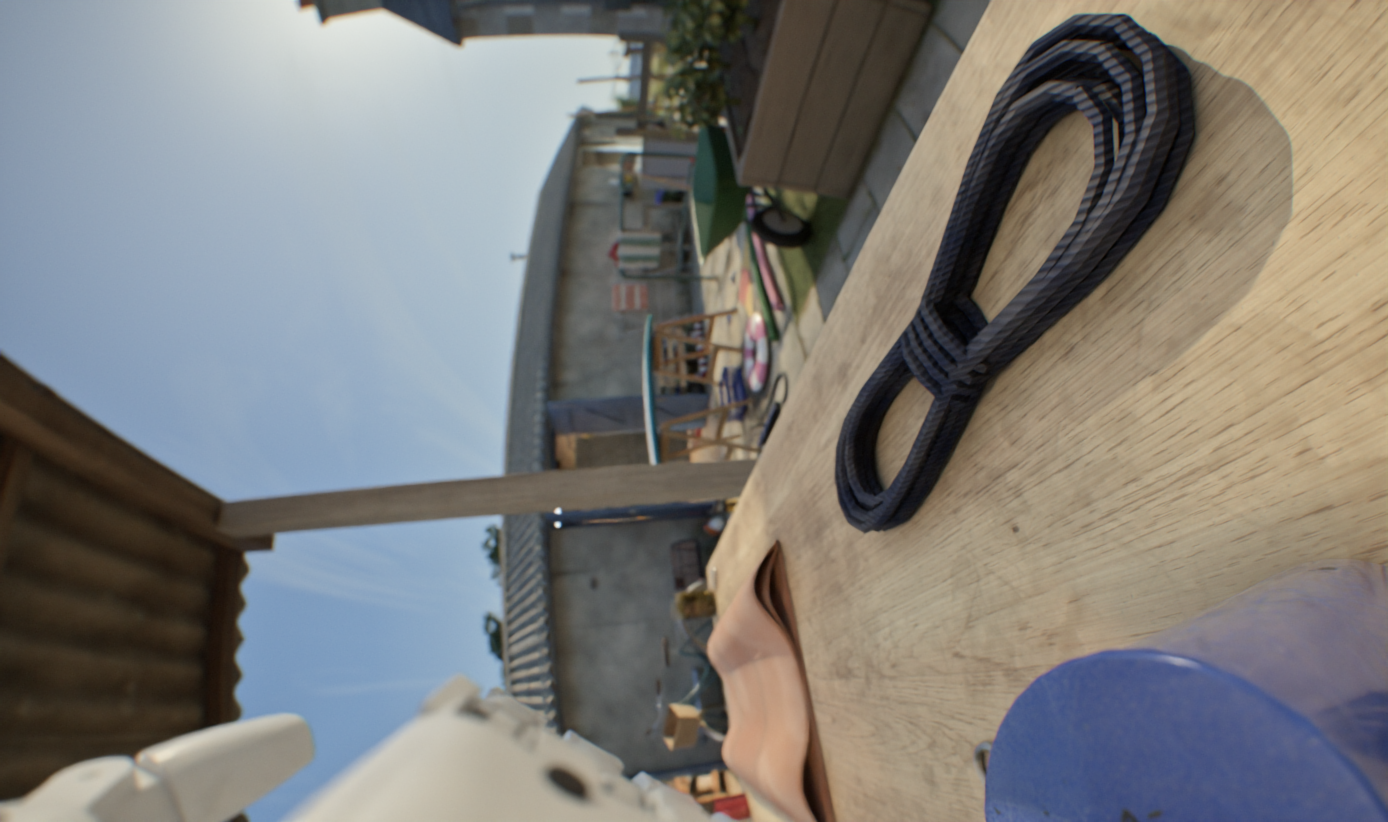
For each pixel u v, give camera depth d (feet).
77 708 2.016
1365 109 0.222
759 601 2.434
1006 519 0.902
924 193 1.020
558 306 21.568
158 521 3.645
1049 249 0.711
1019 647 0.877
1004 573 0.915
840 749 1.835
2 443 1.441
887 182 5.393
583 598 17.367
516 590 20.284
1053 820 0.286
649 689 16.829
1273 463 0.417
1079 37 0.478
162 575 3.595
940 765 1.150
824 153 5.634
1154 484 0.586
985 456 0.948
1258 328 0.412
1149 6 0.400
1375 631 0.200
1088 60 0.462
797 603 2.245
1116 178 0.480
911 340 0.964
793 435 2.116
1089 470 0.699
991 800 0.361
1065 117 0.606
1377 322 0.280
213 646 4.285
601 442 26.595
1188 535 0.537
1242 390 0.445
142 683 3.057
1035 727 0.315
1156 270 0.532
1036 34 0.599
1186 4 0.352
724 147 7.251
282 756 0.165
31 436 1.576
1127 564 0.637
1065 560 0.760
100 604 2.568
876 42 4.184
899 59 4.400
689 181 12.409
